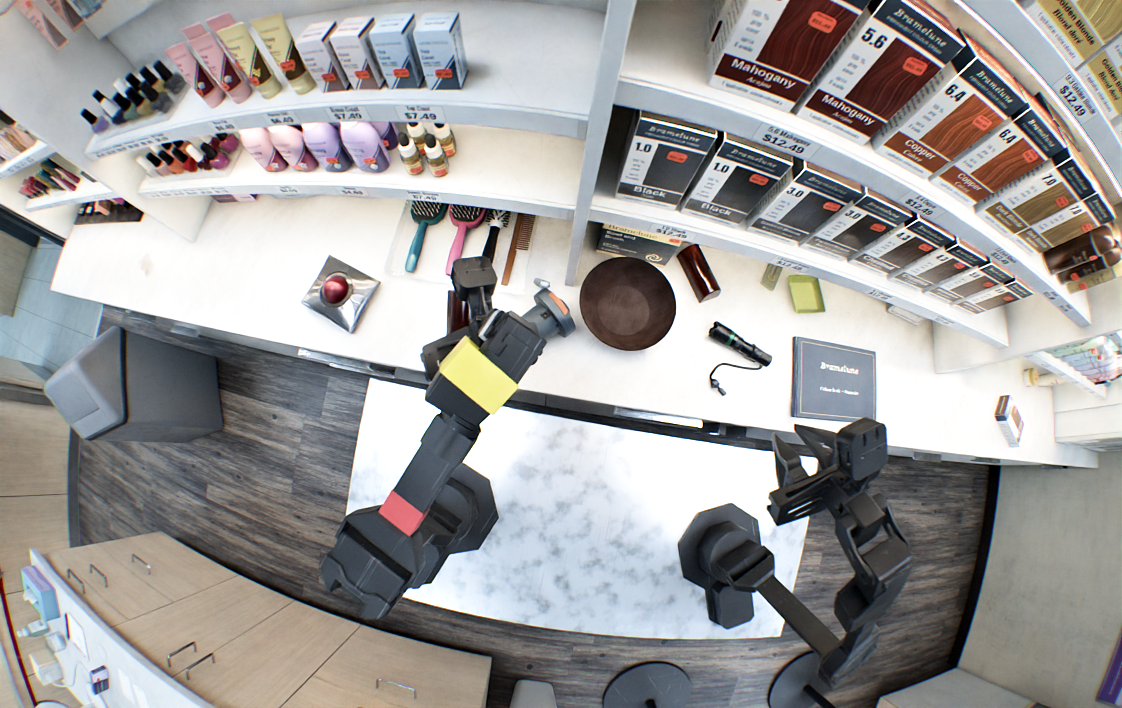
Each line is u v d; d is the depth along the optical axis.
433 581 0.783
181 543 1.235
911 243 0.436
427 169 0.528
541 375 0.734
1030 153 0.198
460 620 1.421
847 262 0.545
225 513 1.387
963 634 1.464
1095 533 0.783
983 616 1.373
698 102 0.302
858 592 0.317
